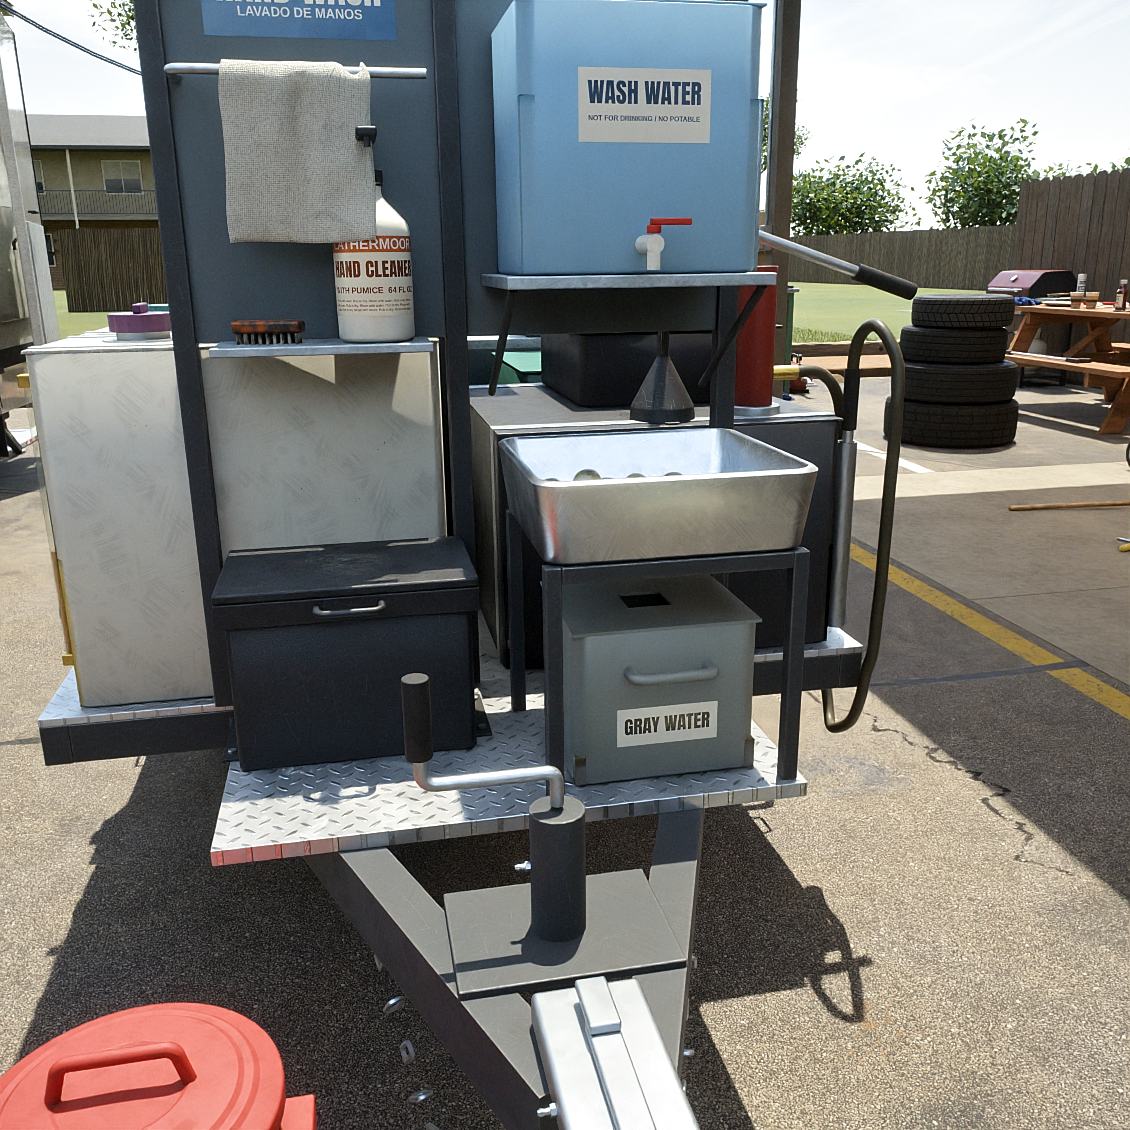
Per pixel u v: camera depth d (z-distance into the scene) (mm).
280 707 1324
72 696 1581
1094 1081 1472
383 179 1389
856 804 2222
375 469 1524
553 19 1160
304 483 1508
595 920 1050
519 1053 887
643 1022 876
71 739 1518
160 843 2104
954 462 5855
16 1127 913
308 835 1190
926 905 1874
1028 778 2323
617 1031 849
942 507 4818
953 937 1786
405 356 1487
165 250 1350
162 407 1440
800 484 1184
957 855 2029
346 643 1318
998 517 4623
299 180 1295
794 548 1231
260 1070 989
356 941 1794
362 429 1504
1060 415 7500
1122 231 8519
